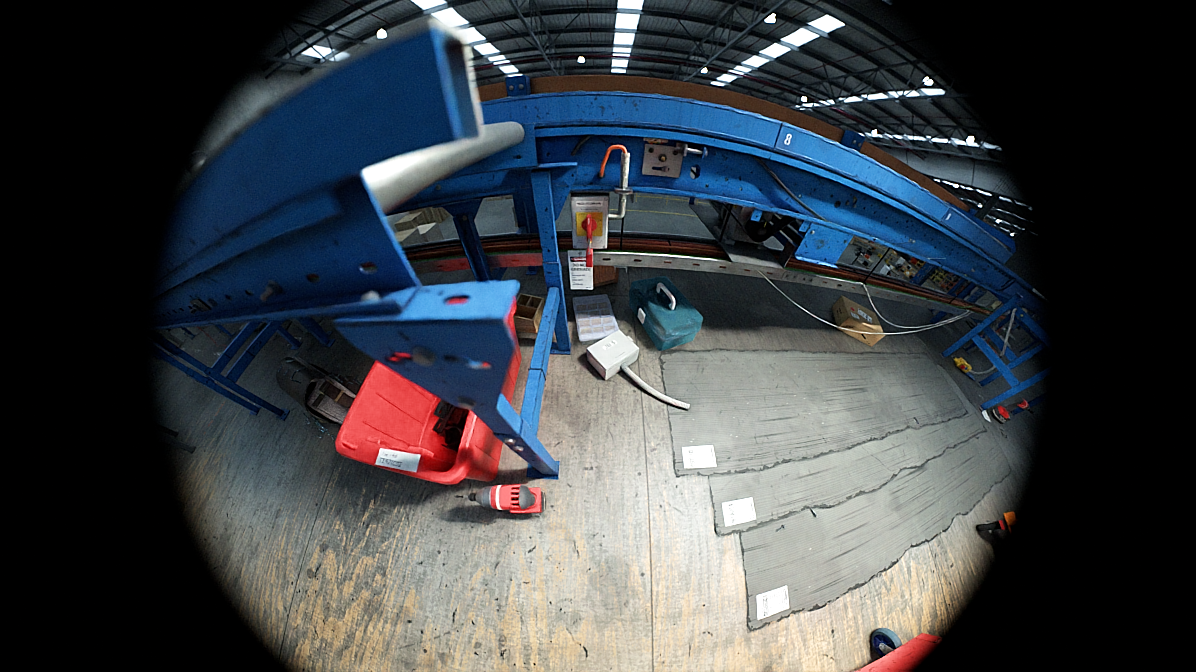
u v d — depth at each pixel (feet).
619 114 1.281
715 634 1.231
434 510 1.895
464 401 0.759
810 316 3.814
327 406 2.007
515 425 1.108
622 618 1.388
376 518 1.730
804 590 1.335
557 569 1.662
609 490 2.146
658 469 2.273
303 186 0.226
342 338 3.353
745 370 3.016
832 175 1.368
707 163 1.577
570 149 1.553
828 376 2.916
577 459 2.344
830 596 1.233
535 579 1.592
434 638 1.124
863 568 1.311
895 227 1.612
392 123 0.197
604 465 2.307
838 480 1.970
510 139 1.063
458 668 0.990
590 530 1.901
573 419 2.627
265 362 2.899
